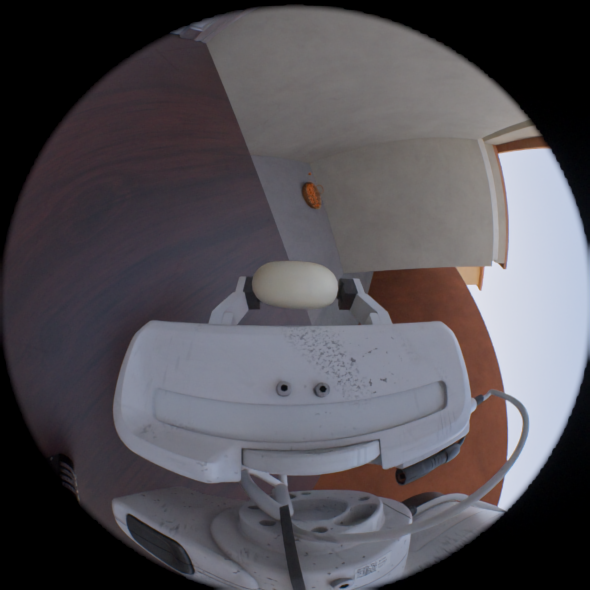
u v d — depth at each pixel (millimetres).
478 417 1180
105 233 82
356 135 1313
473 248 1709
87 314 72
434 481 867
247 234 222
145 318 120
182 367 69
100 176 60
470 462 759
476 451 820
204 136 145
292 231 1836
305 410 64
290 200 1815
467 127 564
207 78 101
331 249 2700
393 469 1298
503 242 1378
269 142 1136
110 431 66
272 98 514
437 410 59
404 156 1579
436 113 554
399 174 1778
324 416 62
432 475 955
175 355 72
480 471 541
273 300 92
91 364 70
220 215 186
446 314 3048
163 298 135
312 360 76
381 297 4514
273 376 71
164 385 62
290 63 248
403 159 1614
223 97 144
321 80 395
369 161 1864
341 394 66
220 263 190
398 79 289
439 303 3412
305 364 75
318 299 90
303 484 323
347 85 436
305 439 56
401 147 1516
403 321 3475
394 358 77
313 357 77
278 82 381
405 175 1743
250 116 646
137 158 87
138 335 74
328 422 61
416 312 3524
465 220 1591
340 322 2979
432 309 3369
